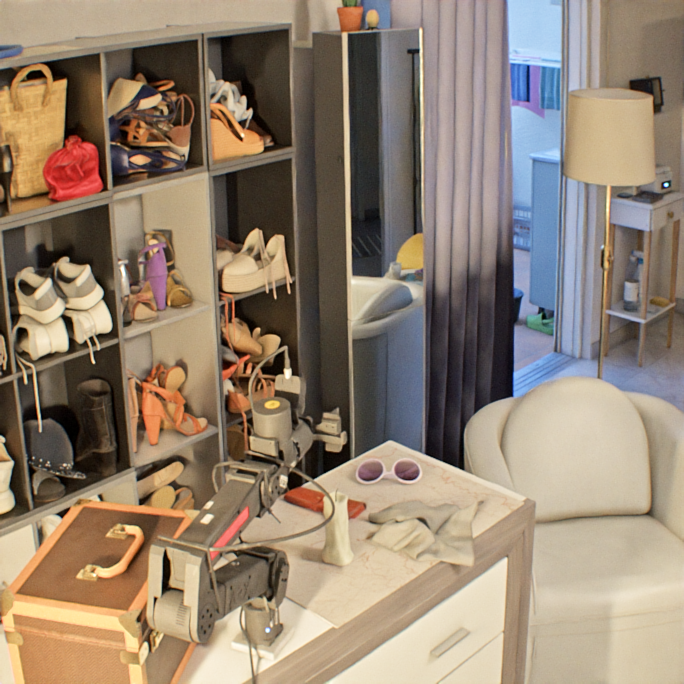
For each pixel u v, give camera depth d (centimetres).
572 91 364.0
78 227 284.3
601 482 322.6
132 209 319.4
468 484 217.9
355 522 205.1
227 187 345.1
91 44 269.7
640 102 343.2
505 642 214.9
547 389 328.0
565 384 328.2
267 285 321.1
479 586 203.0
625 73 542.0
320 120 351.1
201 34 284.5
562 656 283.3
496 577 207.1
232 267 314.8
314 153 382.4
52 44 281.8
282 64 312.7
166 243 316.3
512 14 781.0
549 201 607.8
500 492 214.2
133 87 287.3
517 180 814.6
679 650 287.0
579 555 294.6
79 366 301.0
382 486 218.5
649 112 347.5
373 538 196.9
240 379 340.3
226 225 348.9
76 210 262.7
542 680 287.9
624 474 323.3
